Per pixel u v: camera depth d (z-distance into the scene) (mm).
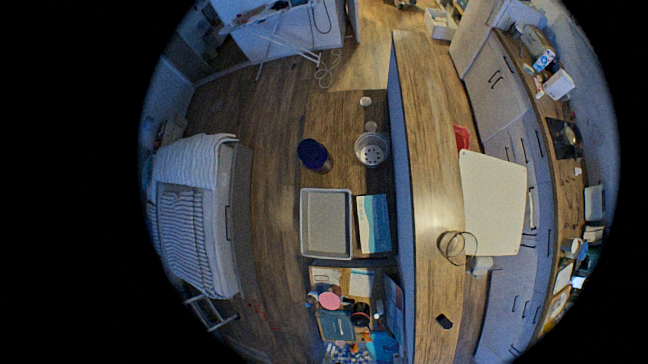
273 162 1578
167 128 1184
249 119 1694
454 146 436
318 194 737
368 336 594
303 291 1274
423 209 396
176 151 966
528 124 934
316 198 732
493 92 1275
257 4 1049
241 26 976
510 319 766
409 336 380
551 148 724
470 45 1434
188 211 861
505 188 687
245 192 1367
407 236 484
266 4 1053
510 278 972
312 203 726
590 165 656
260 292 1222
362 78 1832
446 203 400
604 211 447
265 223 1426
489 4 915
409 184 448
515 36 939
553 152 718
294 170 1565
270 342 1016
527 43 928
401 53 513
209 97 1797
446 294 340
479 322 1171
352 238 688
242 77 1866
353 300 640
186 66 1343
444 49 2014
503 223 646
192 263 744
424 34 547
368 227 646
